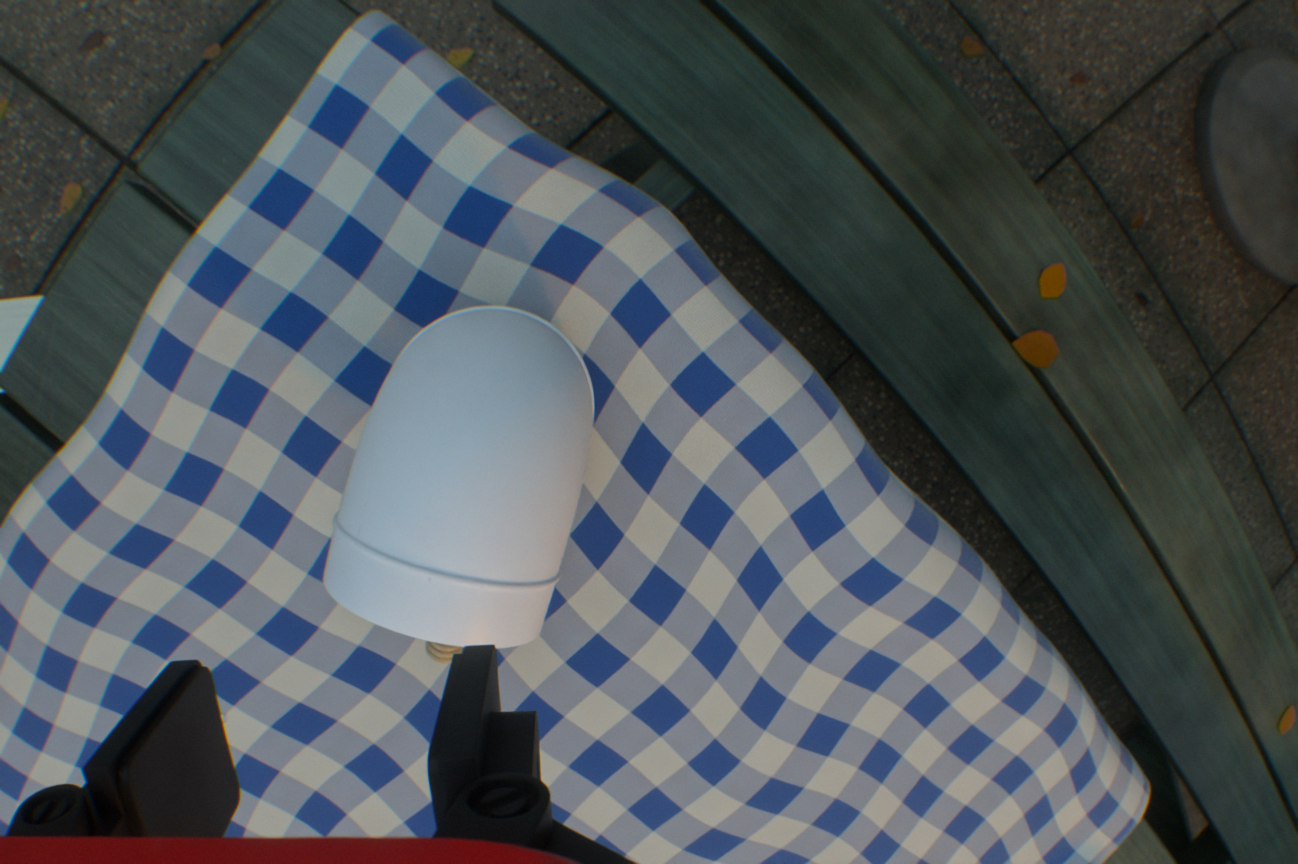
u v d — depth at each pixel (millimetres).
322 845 72
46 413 349
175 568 407
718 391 435
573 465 335
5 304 815
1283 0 994
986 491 832
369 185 347
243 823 481
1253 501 1456
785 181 657
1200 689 1025
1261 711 1077
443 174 351
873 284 716
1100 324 777
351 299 374
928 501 1305
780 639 514
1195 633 982
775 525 480
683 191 670
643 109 603
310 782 481
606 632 487
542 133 943
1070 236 729
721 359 427
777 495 471
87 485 372
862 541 488
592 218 381
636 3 556
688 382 430
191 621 422
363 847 73
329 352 383
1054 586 901
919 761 579
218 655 434
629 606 483
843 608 508
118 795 103
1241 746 1096
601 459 443
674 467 454
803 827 579
